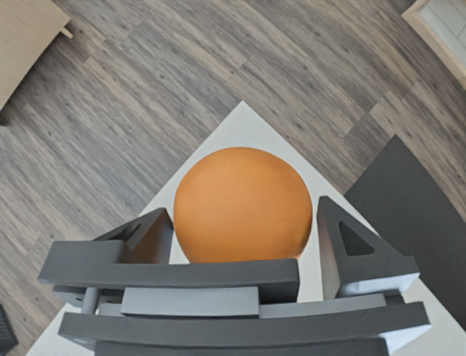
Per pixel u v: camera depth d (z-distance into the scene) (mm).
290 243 117
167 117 1169
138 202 1195
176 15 1135
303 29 1144
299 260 276
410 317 59
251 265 77
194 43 1146
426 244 1210
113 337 65
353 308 71
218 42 1147
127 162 1182
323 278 123
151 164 1183
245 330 64
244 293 74
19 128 1164
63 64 1145
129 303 75
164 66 1153
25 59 987
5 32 804
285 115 1173
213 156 127
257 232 112
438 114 1175
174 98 1164
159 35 1142
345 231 114
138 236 104
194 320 67
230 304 72
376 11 1137
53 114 1162
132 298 76
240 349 64
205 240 115
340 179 1194
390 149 1176
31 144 1171
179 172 268
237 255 114
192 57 1151
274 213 113
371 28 1143
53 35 1025
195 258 120
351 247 115
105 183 1188
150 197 1194
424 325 56
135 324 68
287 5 1135
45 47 1037
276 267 75
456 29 1012
